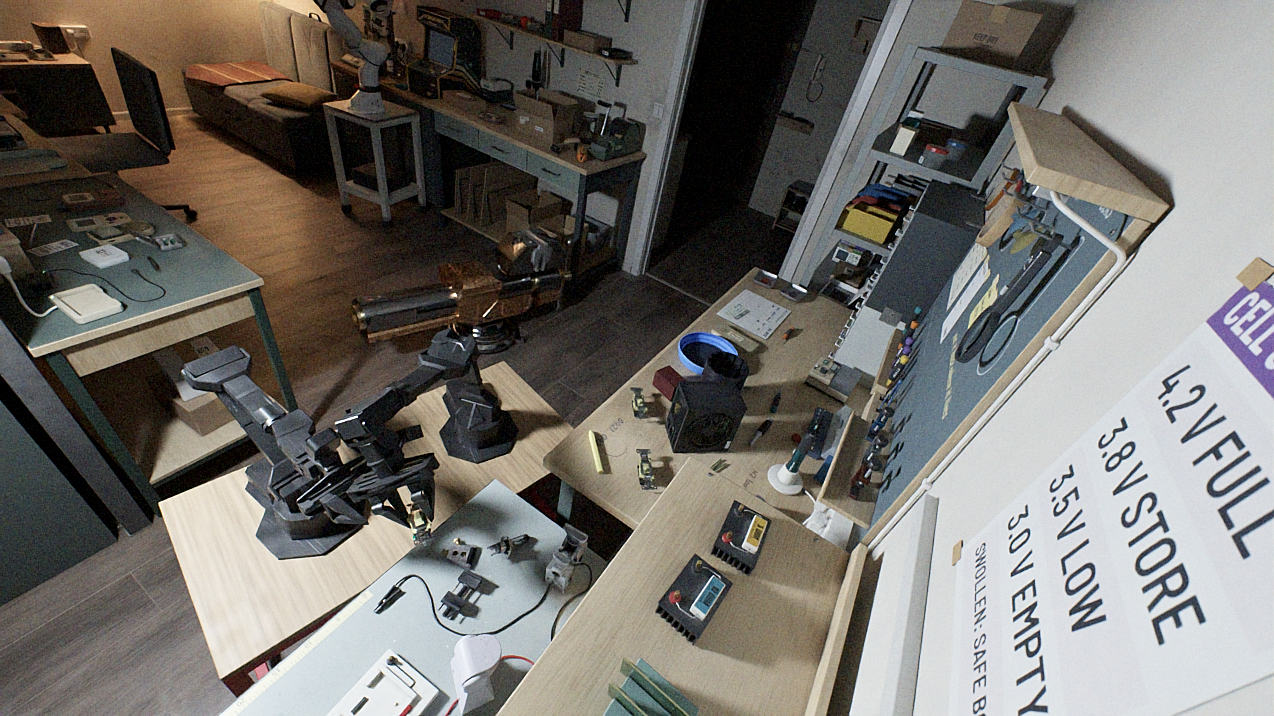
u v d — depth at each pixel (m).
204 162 3.669
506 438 1.419
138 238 1.513
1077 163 0.490
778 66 4.492
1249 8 0.463
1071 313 0.470
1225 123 0.397
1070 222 0.571
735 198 5.255
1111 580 0.264
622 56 2.795
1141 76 0.666
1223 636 0.195
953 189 1.486
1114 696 0.227
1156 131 0.521
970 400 0.581
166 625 1.435
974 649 0.349
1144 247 0.418
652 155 3.103
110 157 2.552
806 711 0.509
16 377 1.196
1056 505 0.345
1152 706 0.208
